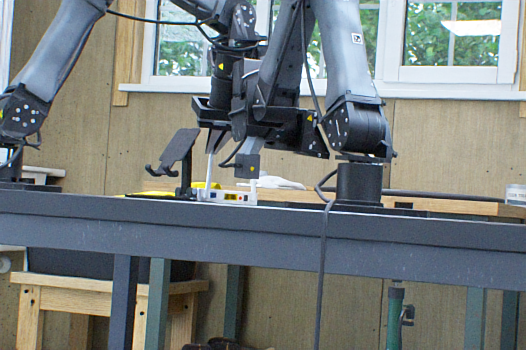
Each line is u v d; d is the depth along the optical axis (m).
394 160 3.837
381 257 1.309
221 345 3.694
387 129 1.391
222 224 1.379
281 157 4.008
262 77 1.620
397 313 2.702
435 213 3.042
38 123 1.576
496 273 1.257
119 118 4.289
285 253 1.356
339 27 1.430
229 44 1.758
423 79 3.865
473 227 1.260
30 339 3.815
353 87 1.389
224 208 1.379
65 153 4.378
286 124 1.679
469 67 3.803
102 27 4.340
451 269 1.277
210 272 4.097
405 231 1.289
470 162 3.731
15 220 1.508
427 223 1.280
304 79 4.068
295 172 3.983
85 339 4.123
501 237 1.247
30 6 4.480
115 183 4.281
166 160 1.819
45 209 1.479
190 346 3.592
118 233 1.446
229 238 1.386
